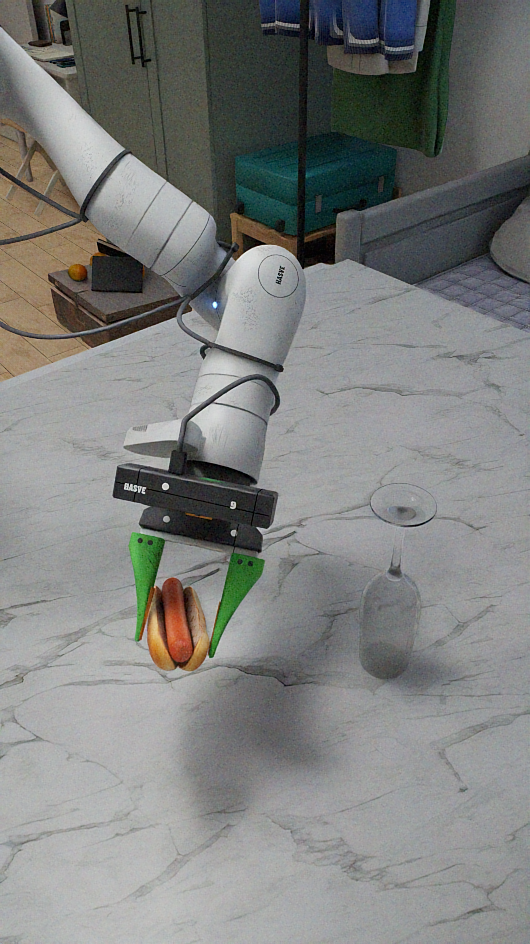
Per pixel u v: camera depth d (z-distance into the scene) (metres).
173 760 0.714
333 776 0.698
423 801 0.678
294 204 2.799
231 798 0.683
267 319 0.647
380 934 0.596
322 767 0.705
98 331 0.670
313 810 0.673
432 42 2.237
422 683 0.775
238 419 0.632
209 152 2.983
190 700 0.764
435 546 0.930
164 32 2.920
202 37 2.744
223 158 3.027
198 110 2.932
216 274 0.663
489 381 1.226
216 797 0.684
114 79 3.331
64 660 0.807
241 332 0.643
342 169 2.852
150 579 0.630
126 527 0.969
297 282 0.654
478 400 1.183
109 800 0.685
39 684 0.784
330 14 2.106
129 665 0.800
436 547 0.929
